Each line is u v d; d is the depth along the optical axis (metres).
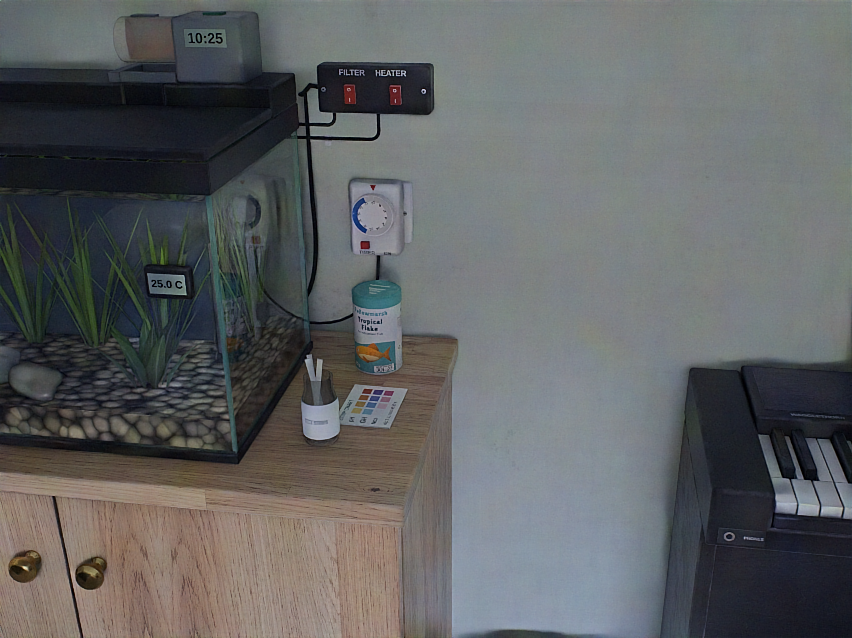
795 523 1.024
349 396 1.199
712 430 1.137
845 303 1.266
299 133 1.296
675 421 1.376
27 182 0.961
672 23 1.162
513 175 1.270
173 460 1.069
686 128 1.209
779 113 1.184
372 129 1.277
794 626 1.394
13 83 1.145
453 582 1.559
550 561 1.510
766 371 1.261
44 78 1.158
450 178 1.286
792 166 1.207
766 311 1.288
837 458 1.109
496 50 1.209
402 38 1.222
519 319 1.352
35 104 1.133
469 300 1.353
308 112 1.282
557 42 1.193
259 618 1.102
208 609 1.109
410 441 1.101
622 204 1.262
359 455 1.075
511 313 1.351
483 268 1.330
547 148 1.248
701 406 1.191
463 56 1.219
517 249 1.311
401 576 1.059
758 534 1.037
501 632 1.584
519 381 1.392
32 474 1.047
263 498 1.006
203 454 1.061
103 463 1.064
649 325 1.324
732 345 1.316
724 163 1.219
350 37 1.233
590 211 1.273
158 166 0.930
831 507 1.022
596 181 1.255
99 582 1.081
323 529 1.035
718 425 1.147
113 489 1.035
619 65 1.192
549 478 1.449
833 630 1.386
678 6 1.153
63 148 0.940
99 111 1.091
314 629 1.095
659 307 1.311
